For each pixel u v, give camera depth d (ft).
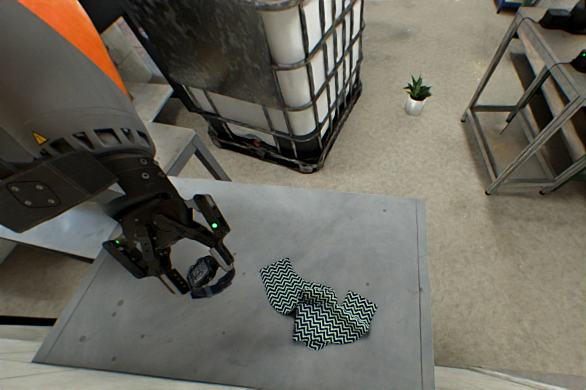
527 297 4.399
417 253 1.590
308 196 1.786
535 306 4.327
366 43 8.364
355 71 5.771
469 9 9.674
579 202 5.393
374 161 5.863
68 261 4.583
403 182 5.579
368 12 9.425
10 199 0.511
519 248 4.850
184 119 6.450
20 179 0.498
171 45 3.686
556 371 3.862
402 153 5.999
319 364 1.285
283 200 1.766
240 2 2.816
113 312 1.391
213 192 1.789
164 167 2.086
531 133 5.741
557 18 3.865
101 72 0.731
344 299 1.440
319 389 1.234
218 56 3.567
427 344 1.338
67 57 0.657
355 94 6.436
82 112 0.672
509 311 4.280
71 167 0.548
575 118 5.673
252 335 1.346
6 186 0.497
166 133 2.274
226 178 2.960
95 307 1.402
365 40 8.455
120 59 6.321
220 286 1.086
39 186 0.513
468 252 4.793
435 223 5.088
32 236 1.765
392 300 1.446
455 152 6.042
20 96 0.609
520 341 4.057
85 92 0.682
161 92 5.888
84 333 1.338
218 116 4.923
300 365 1.282
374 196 1.795
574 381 3.790
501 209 5.275
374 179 5.607
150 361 1.280
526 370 3.861
